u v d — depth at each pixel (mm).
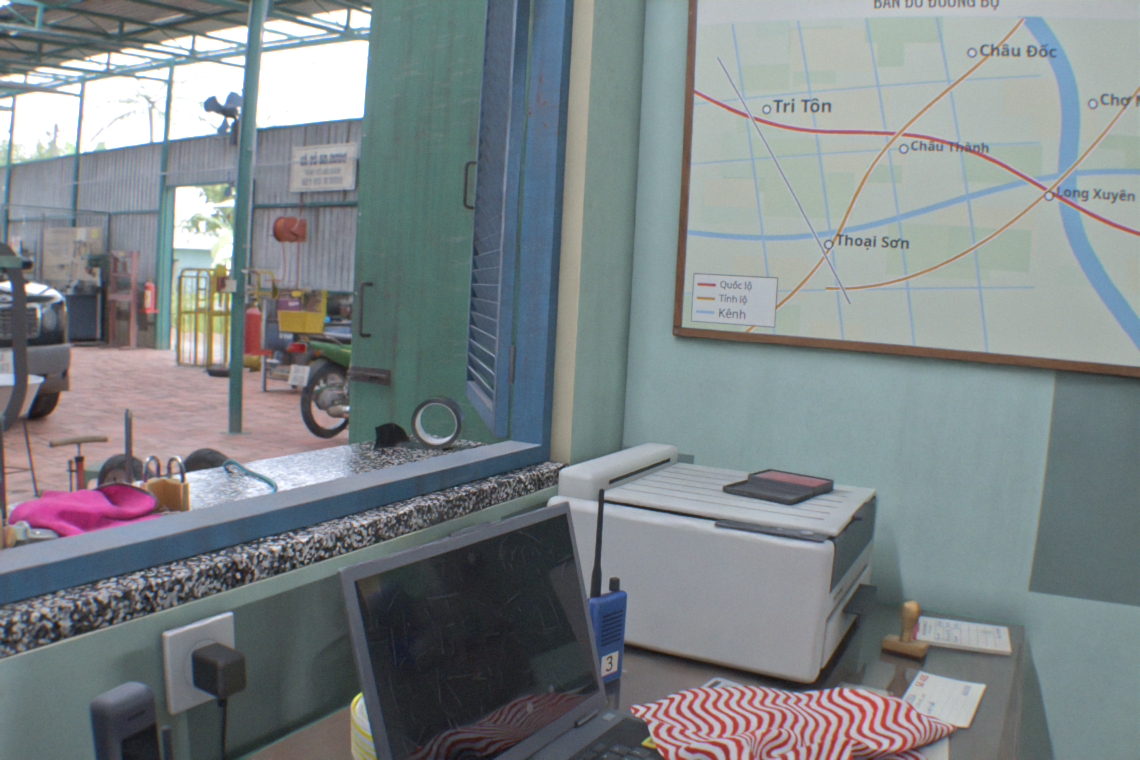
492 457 1325
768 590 1073
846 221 1409
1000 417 1323
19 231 16054
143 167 13910
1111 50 1185
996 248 1298
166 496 1023
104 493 1002
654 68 1560
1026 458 1306
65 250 14773
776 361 1493
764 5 1444
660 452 1417
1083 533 1267
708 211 1519
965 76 1298
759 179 1473
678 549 1127
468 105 2236
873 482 1426
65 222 15164
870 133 1379
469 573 814
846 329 1421
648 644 1155
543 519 925
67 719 685
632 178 1574
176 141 13398
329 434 6647
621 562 1166
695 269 1538
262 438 6687
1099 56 1195
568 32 1399
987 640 1204
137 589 751
